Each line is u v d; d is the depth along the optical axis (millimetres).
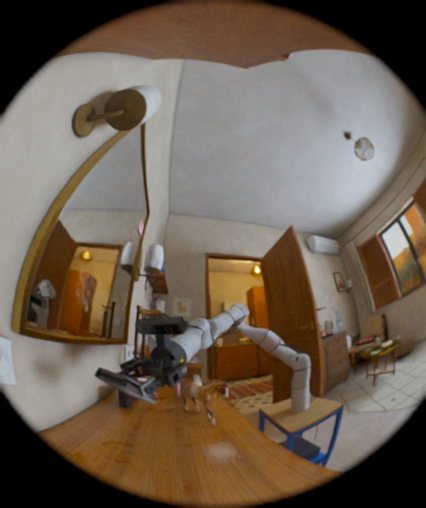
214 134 1380
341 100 742
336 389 1117
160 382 193
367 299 1947
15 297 92
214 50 172
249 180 1922
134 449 99
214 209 2379
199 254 2152
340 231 2844
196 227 2369
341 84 553
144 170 739
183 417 301
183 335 378
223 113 1169
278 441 540
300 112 1052
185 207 2317
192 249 2167
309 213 2426
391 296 1481
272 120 1199
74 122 154
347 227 2709
